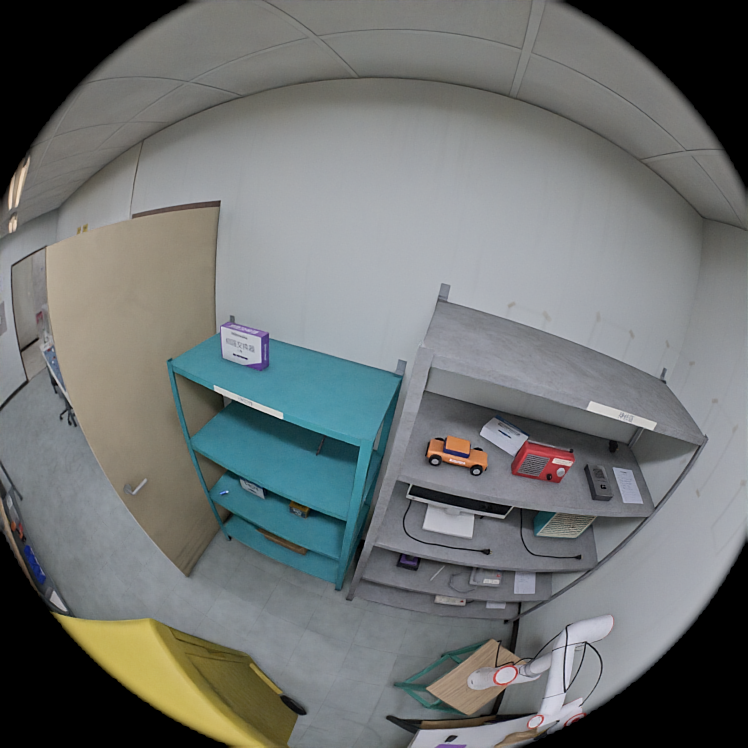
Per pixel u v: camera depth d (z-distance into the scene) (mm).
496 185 845
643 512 655
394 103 781
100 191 1292
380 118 826
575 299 925
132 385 904
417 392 697
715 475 351
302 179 1009
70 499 1188
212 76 523
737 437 267
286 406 949
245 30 257
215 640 919
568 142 659
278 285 1239
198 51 282
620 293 843
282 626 1202
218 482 1538
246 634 1060
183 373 1008
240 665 634
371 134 867
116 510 1445
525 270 947
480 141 781
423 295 1097
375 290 1139
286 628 1196
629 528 813
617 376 766
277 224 1119
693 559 245
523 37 222
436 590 1188
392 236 1033
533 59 316
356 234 1063
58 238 1863
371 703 717
